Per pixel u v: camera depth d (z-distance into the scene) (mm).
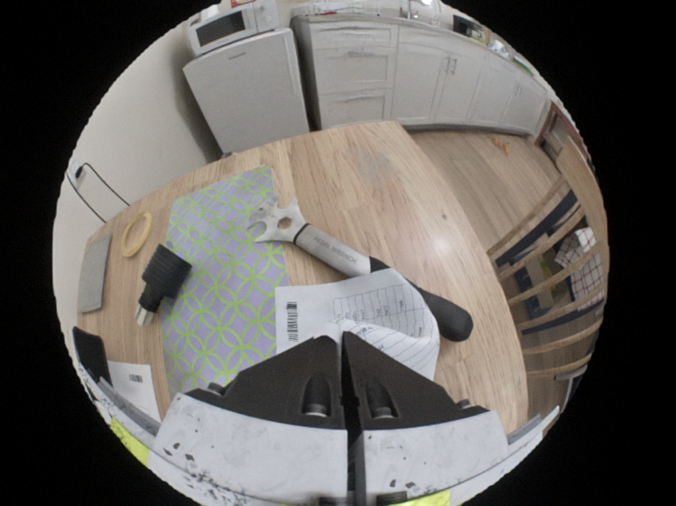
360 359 76
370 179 251
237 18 454
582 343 598
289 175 263
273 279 203
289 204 233
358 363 73
